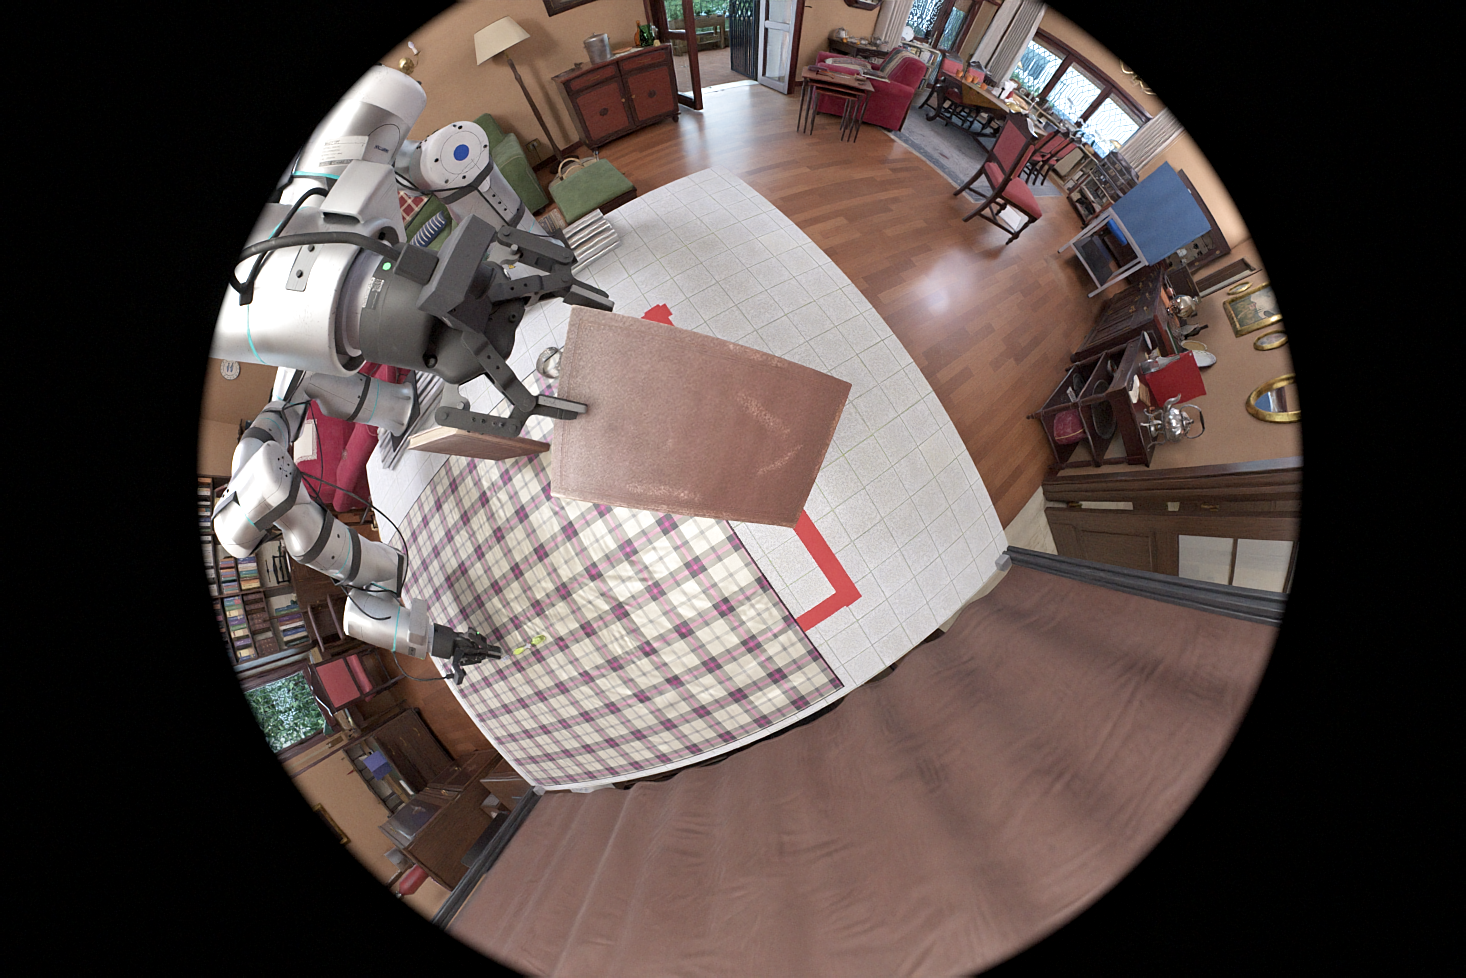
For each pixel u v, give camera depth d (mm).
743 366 227
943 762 254
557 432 205
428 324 88
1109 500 870
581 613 514
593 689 504
